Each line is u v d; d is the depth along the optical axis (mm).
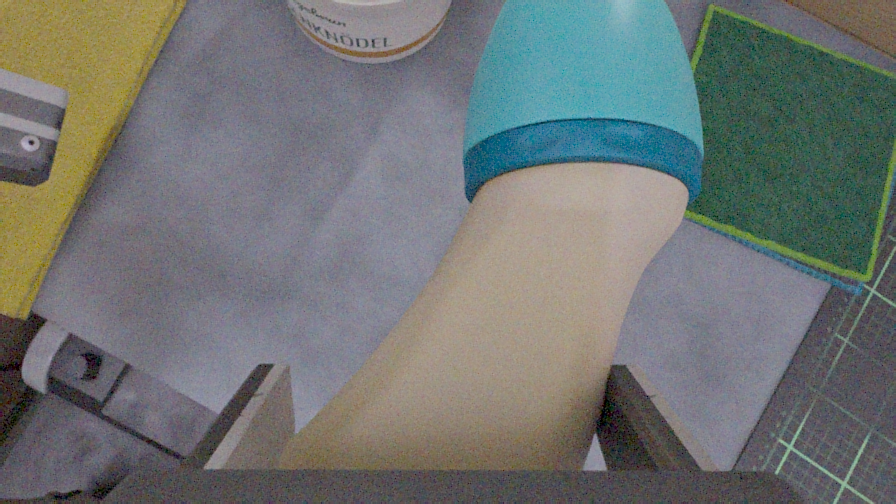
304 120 504
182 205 484
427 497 81
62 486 1074
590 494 82
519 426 130
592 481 84
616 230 139
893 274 516
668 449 111
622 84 140
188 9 513
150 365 461
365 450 131
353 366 472
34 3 494
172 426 1083
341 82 512
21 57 486
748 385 493
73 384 1064
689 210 508
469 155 160
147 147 490
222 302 473
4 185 468
